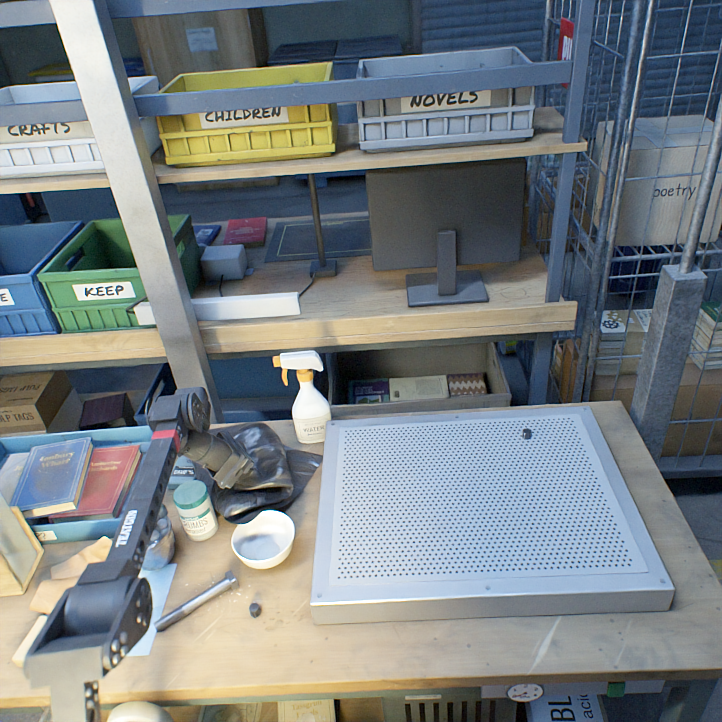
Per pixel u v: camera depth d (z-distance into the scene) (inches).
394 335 62.70
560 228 57.03
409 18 198.82
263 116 52.66
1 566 41.06
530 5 195.13
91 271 61.14
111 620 26.19
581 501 42.86
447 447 48.17
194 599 40.61
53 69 195.64
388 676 36.30
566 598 37.61
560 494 43.50
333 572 39.55
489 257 65.19
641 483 46.96
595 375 77.59
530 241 77.60
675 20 198.05
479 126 53.17
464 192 61.15
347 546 41.13
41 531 45.50
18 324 64.89
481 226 63.20
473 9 195.59
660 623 37.83
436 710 52.39
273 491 47.86
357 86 50.16
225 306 61.48
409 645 37.74
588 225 145.31
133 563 29.36
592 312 65.94
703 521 82.00
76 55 45.75
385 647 37.74
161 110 51.18
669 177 58.03
